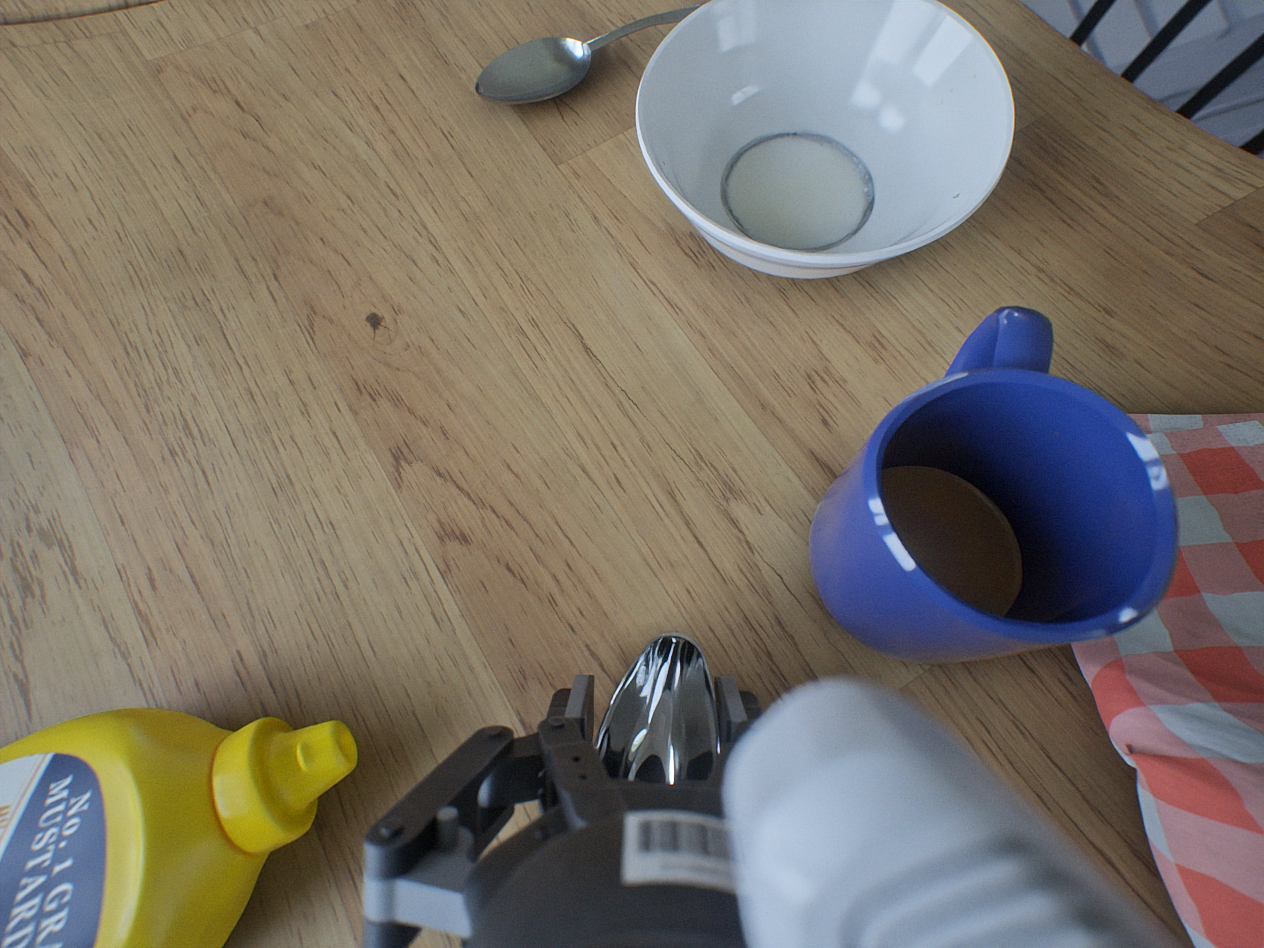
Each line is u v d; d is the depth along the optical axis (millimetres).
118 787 215
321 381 323
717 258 341
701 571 286
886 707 74
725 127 346
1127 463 208
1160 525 198
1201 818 226
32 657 283
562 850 121
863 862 61
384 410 316
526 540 293
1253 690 247
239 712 272
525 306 334
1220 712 240
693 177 333
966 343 264
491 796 202
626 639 277
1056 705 264
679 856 113
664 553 289
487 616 282
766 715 266
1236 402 305
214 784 219
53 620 287
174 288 343
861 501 205
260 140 375
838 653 273
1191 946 242
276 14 407
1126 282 328
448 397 318
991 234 340
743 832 70
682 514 295
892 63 327
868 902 63
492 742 202
